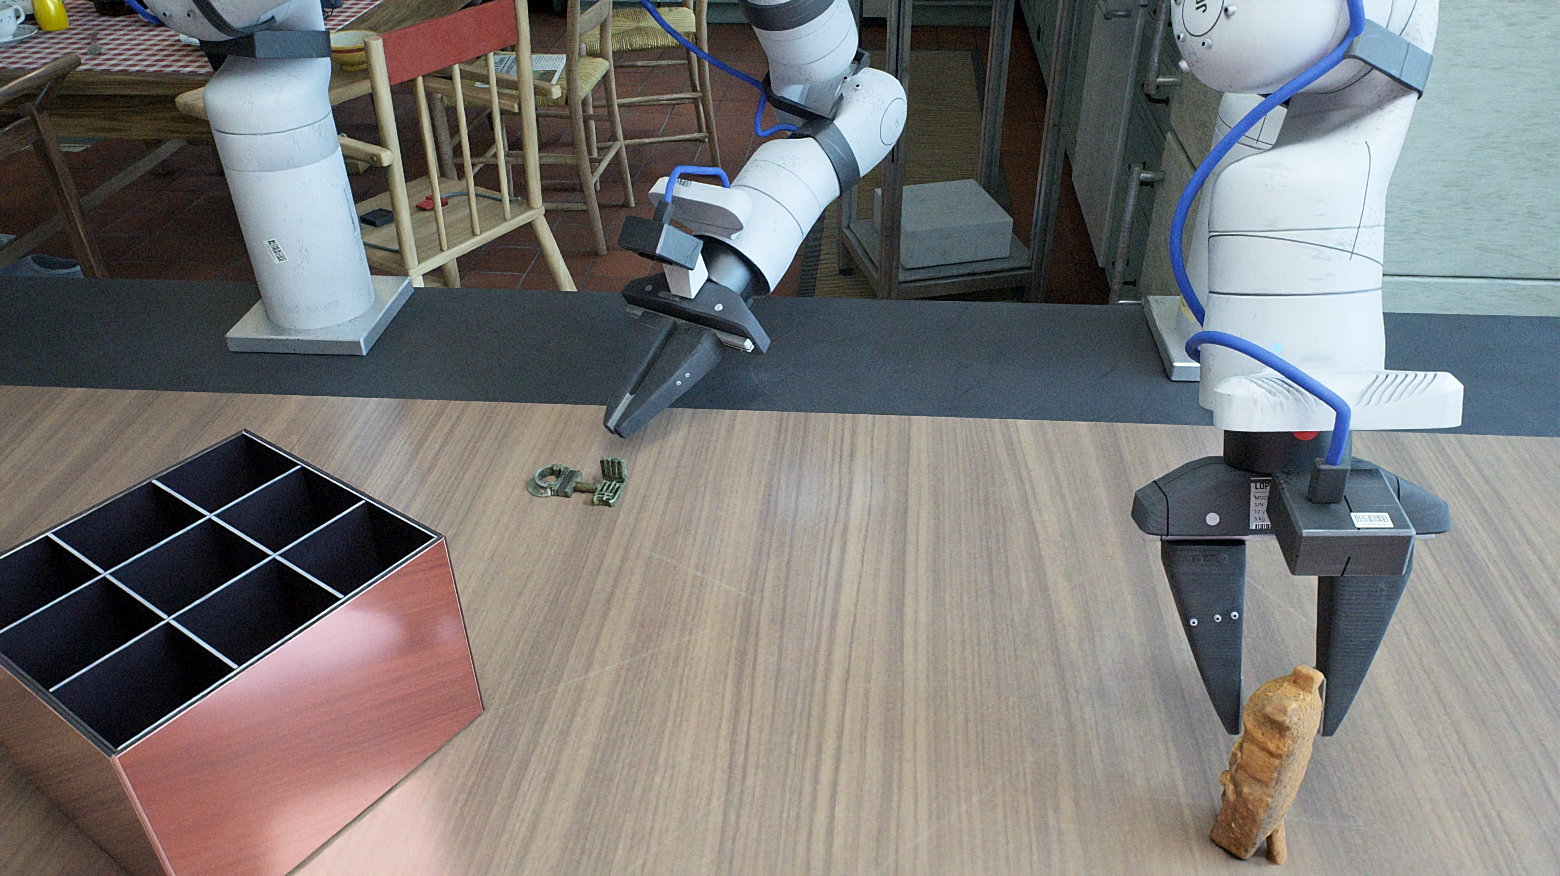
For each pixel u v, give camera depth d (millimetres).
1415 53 467
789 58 833
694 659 678
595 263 3177
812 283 3051
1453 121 1439
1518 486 810
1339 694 532
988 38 4985
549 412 902
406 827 583
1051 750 619
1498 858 562
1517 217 1499
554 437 873
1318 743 622
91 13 2515
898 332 1010
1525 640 685
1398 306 1582
